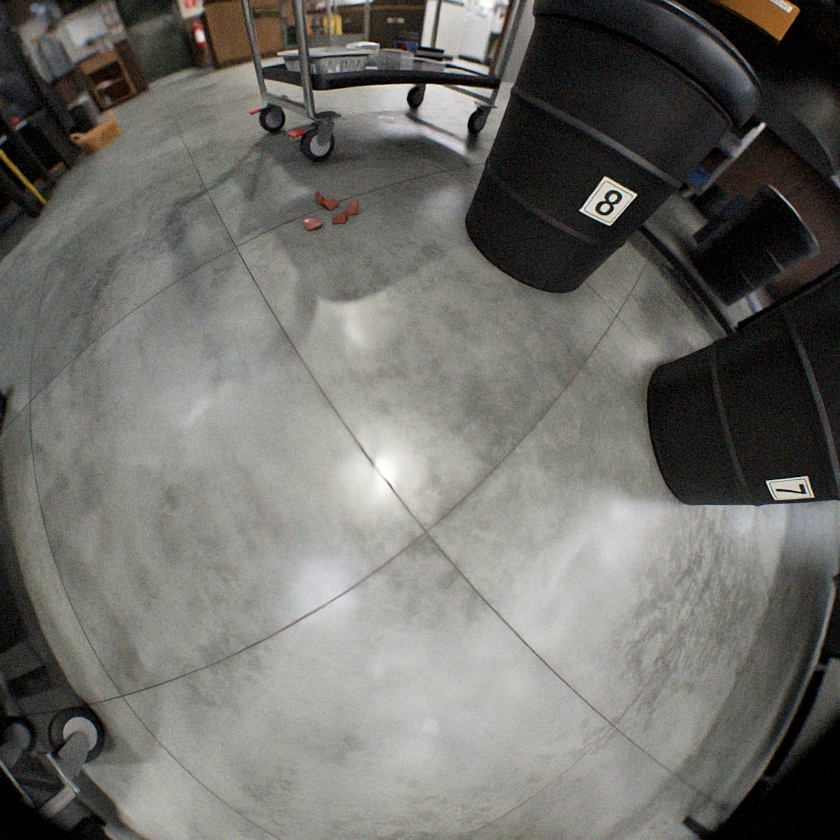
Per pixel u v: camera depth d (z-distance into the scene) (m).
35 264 0.384
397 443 0.302
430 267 0.421
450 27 1.892
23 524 0.160
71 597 0.144
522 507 0.278
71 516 0.197
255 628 0.194
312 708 0.153
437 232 0.463
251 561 0.229
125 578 0.185
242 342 0.338
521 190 0.305
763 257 0.354
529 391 0.343
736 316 0.558
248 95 0.968
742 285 0.469
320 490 0.272
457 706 0.163
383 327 0.365
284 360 0.333
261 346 0.338
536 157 0.254
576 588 0.232
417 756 0.122
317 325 0.358
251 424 0.295
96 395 0.278
